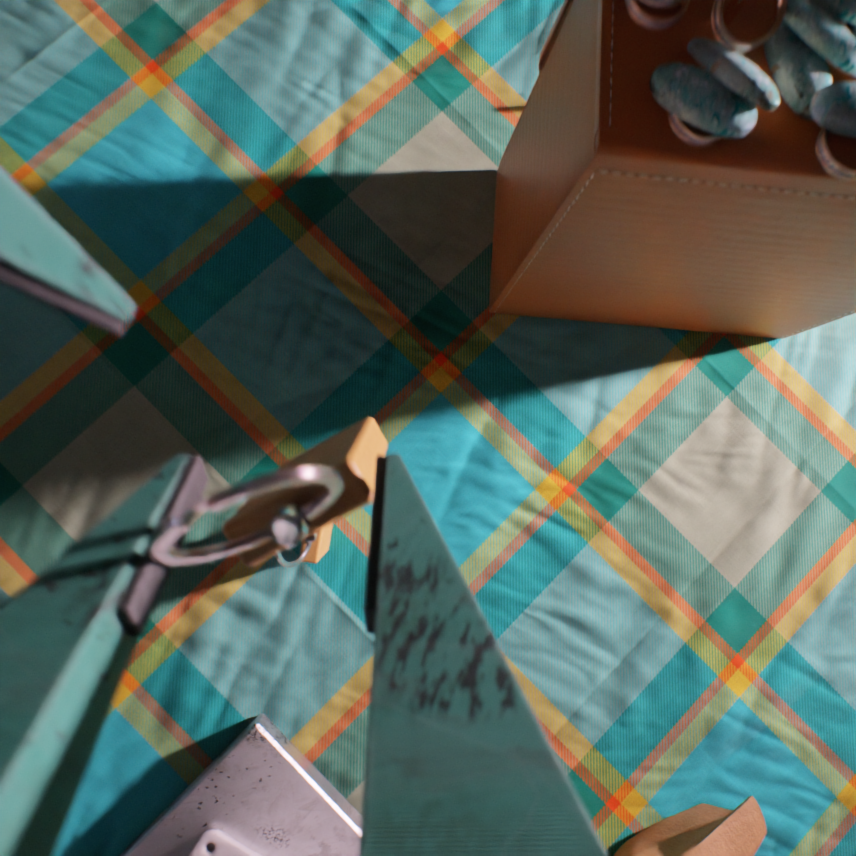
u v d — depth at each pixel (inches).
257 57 14.44
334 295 13.99
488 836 2.00
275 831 12.16
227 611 13.14
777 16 6.65
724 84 6.83
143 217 13.87
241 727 12.92
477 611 2.81
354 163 14.34
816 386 14.56
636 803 13.31
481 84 14.75
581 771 13.30
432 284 14.17
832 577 14.12
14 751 2.24
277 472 2.93
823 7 7.18
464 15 14.91
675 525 13.99
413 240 14.25
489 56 14.84
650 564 13.86
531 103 11.12
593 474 13.98
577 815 2.06
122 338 13.57
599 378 14.22
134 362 13.53
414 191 14.37
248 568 13.26
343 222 14.18
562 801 2.10
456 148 14.55
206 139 14.15
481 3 14.97
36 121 13.93
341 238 14.13
